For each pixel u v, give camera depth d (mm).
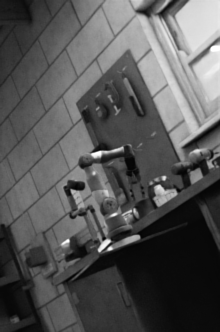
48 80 4540
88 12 4108
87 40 4156
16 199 5095
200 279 3510
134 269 2796
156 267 3386
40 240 4881
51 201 4734
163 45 3778
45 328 5056
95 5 4047
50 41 4454
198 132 3500
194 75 3679
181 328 3303
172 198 2866
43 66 4559
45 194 4786
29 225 5009
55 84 4485
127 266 2805
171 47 3750
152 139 3818
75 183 3277
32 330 5209
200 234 3594
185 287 3431
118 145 4056
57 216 4704
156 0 3775
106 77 4045
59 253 3628
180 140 3673
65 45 4335
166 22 3829
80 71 4256
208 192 2762
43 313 5045
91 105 4197
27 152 4877
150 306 2755
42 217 4855
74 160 4450
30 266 4848
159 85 3732
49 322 4999
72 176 4495
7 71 4918
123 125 3993
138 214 3267
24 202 5013
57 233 4737
